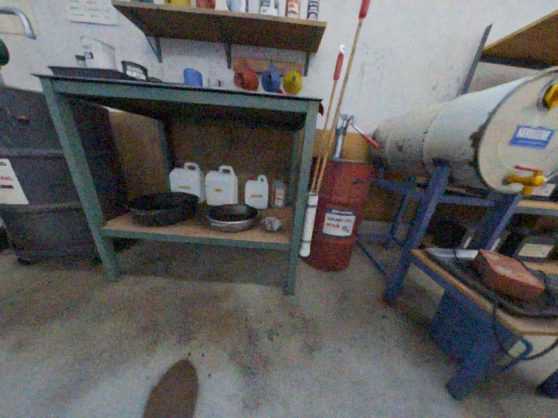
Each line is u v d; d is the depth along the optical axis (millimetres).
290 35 821
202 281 817
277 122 963
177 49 932
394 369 526
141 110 838
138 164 1147
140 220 710
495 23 898
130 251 981
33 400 389
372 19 893
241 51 940
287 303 741
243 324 631
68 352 487
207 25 795
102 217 681
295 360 531
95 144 768
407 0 865
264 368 503
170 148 1113
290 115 756
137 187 1205
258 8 874
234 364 506
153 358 498
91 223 657
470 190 955
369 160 1050
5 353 467
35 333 524
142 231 677
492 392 484
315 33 785
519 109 448
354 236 932
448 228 1060
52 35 899
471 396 472
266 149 1124
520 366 556
